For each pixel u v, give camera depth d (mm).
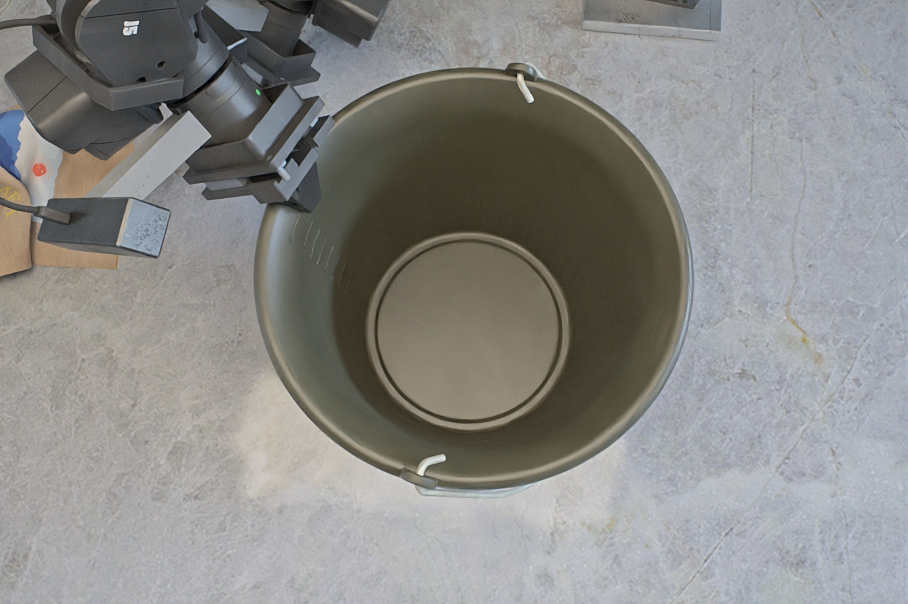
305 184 550
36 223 806
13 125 784
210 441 756
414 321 779
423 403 758
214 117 503
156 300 791
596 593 720
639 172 576
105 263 796
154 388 769
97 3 377
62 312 788
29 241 780
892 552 728
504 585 722
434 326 777
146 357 777
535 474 516
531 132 621
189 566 727
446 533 733
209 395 767
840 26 868
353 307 737
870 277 795
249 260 802
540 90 589
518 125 618
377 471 748
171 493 743
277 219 564
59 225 483
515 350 771
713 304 788
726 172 824
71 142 470
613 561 727
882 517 736
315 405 528
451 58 859
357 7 661
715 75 853
